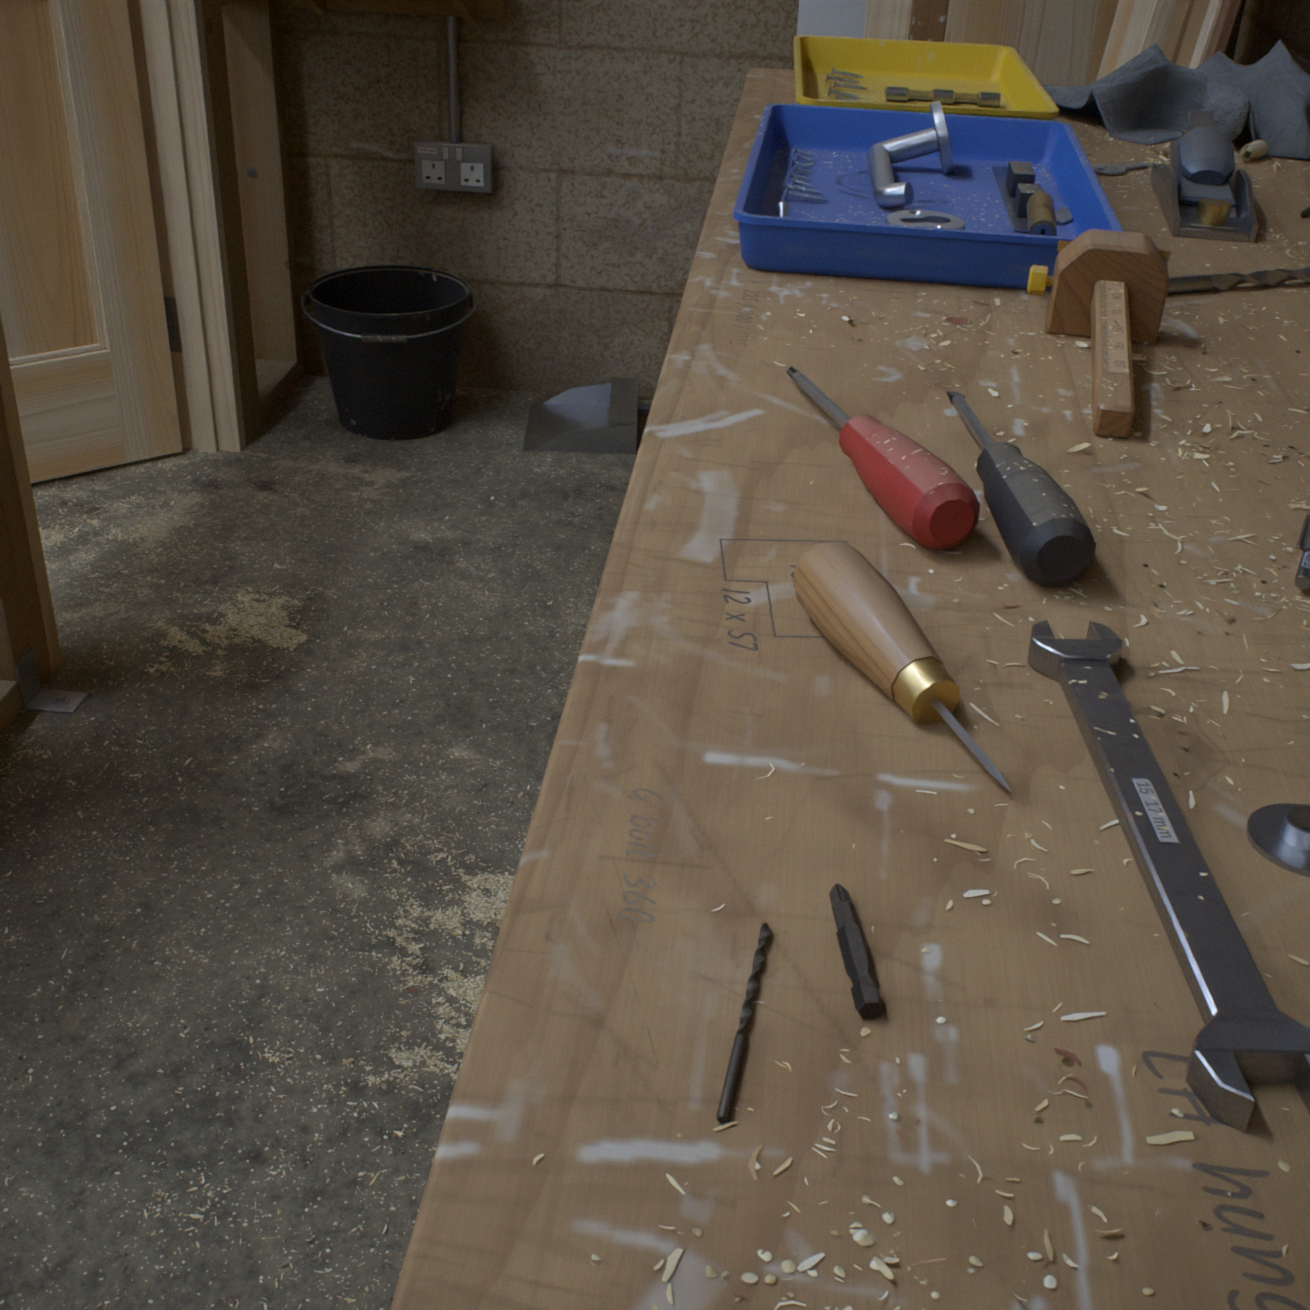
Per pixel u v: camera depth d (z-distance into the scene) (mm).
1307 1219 353
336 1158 1496
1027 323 889
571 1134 366
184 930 1767
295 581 2484
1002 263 930
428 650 2316
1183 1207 354
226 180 2723
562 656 2316
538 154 2984
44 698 2159
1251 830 476
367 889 1840
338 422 3047
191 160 2644
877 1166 361
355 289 3050
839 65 1499
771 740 512
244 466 2854
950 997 410
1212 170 1098
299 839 1917
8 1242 1401
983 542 644
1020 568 613
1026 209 1061
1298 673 562
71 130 2530
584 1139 365
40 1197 1445
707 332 855
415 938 1770
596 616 579
